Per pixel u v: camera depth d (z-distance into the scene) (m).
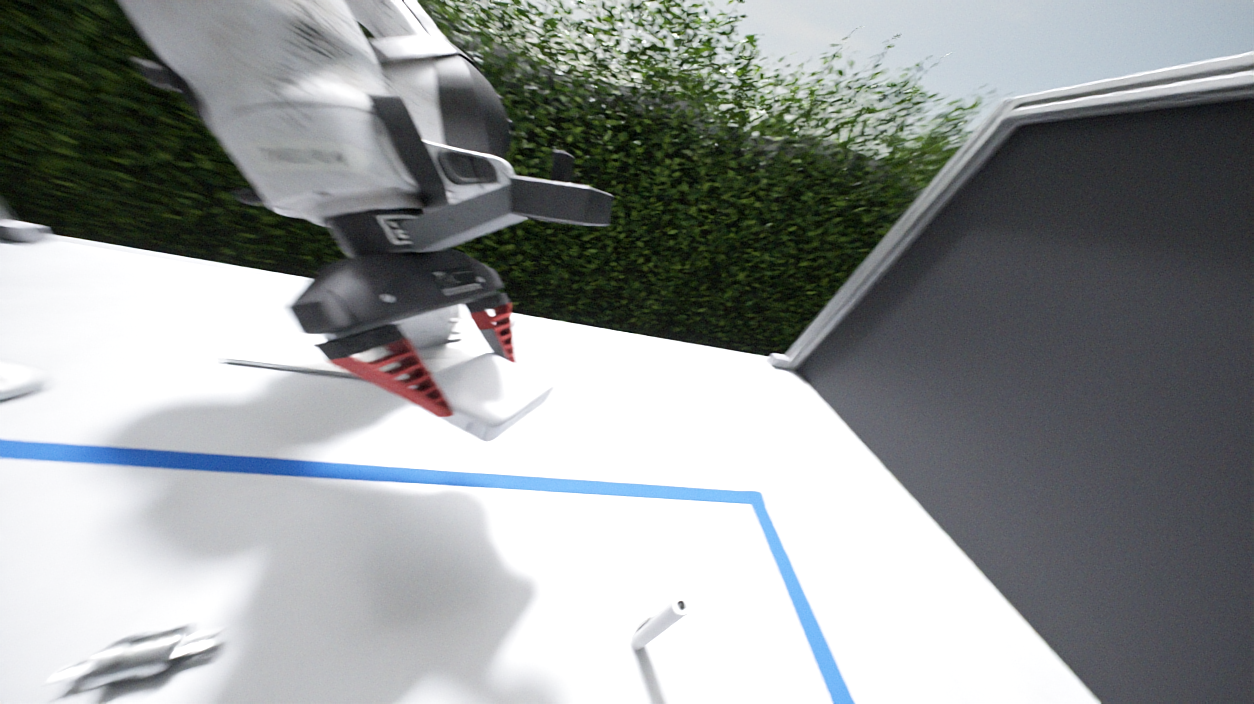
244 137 0.159
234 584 0.276
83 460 0.328
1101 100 0.467
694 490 0.482
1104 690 0.359
